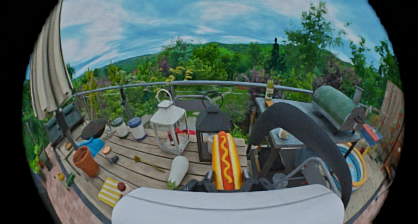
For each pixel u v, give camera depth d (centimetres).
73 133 153.7
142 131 65.2
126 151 56.5
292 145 51.5
